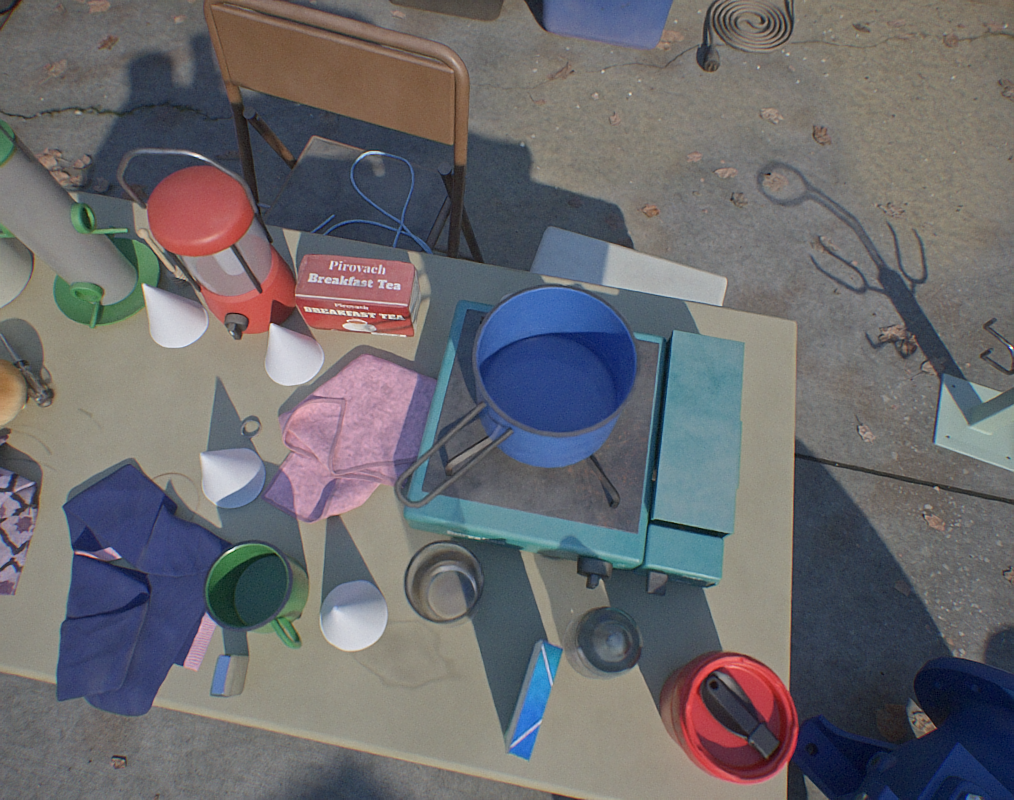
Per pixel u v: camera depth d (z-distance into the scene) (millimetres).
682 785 656
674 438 706
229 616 672
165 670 682
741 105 1987
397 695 682
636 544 674
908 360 1661
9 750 1279
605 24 1984
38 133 1878
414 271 795
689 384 731
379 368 804
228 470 714
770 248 1785
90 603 700
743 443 800
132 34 2040
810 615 1413
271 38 989
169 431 788
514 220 1800
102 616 695
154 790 1259
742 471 786
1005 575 1454
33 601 709
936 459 1559
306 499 757
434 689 685
